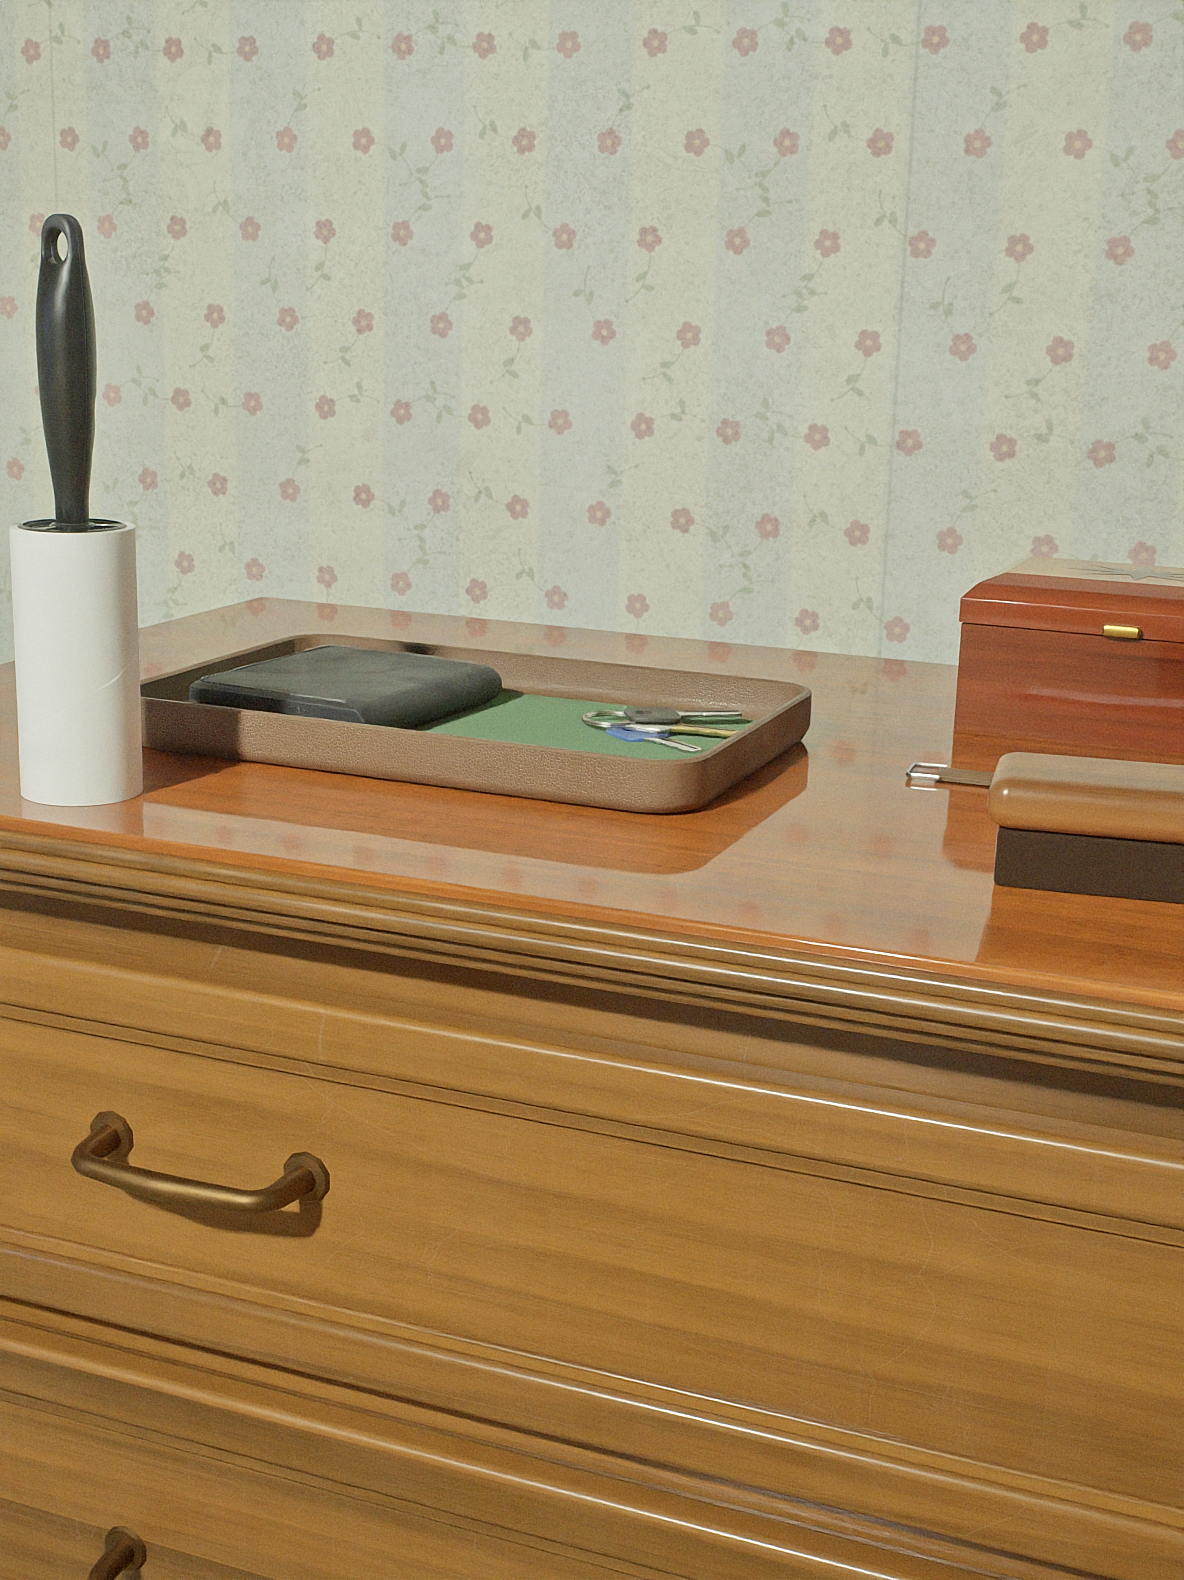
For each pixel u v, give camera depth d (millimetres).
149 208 1236
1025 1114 651
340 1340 754
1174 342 1029
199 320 1240
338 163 1182
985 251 1055
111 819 747
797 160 1081
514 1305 728
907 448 1093
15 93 1254
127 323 1259
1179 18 995
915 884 695
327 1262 756
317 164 1187
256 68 1188
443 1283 738
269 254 1212
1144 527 1055
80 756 758
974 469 1081
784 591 1136
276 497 1246
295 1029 731
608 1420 717
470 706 910
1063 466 1064
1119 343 1039
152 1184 736
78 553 740
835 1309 680
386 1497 766
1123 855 681
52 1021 777
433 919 680
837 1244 674
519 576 1196
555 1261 718
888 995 624
